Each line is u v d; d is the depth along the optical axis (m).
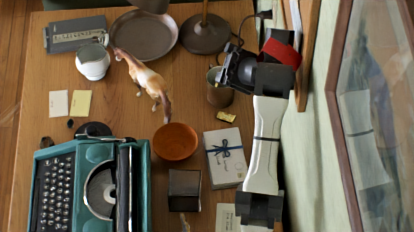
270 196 1.395
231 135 1.991
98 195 1.822
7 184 2.822
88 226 1.740
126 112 2.063
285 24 1.662
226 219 1.862
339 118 1.149
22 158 1.980
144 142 1.910
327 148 1.315
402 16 0.753
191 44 2.179
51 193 1.835
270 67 1.398
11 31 3.280
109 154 1.862
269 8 2.085
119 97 2.094
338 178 1.231
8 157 2.893
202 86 2.112
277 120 1.394
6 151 2.910
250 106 2.068
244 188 1.405
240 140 1.981
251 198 1.454
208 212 1.876
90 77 2.123
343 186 1.102
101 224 1.743
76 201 1.794
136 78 2.022
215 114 2.054
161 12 1.935
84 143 1.885
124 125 2.037
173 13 2.280
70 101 2.088
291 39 1.463
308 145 1.529
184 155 1.963
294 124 1.718
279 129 1.397
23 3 3.379
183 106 2.072
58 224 1.776
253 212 1.464
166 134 1.985
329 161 1.303
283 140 1.942
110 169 1.872
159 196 1.905
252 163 1.403
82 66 2.066
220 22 2.221
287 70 1.393
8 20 3.319
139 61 2.004
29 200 1.904
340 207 1.228
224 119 2.034
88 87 2.117
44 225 1.809
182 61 2.167
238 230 1.844
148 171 1.860
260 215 1.465
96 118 2.052
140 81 1.991
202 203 1.891
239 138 1.984
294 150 1.743
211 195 1.905
